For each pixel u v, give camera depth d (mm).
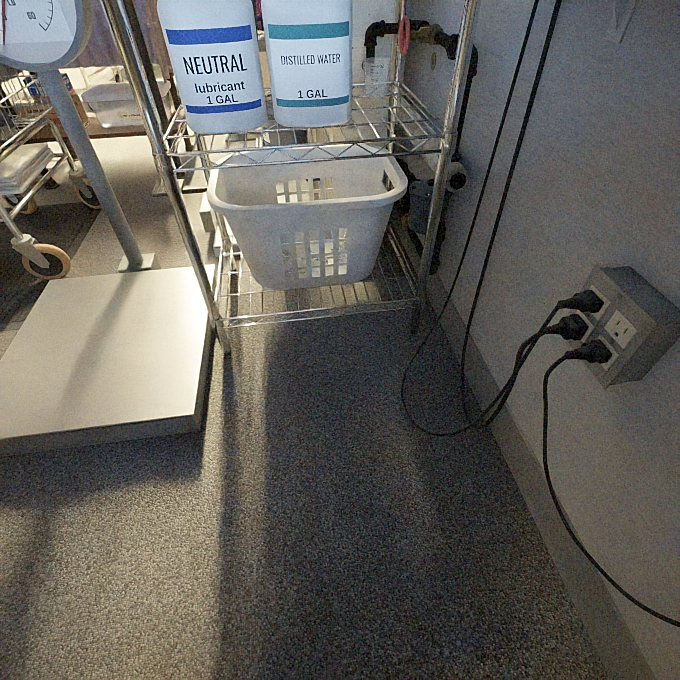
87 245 1422
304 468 805
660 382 441
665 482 449
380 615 628
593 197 508
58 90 847
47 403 830
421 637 607
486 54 722
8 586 666
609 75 463
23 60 804
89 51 1739
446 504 749
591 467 568
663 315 402
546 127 582
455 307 998
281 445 843
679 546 440
